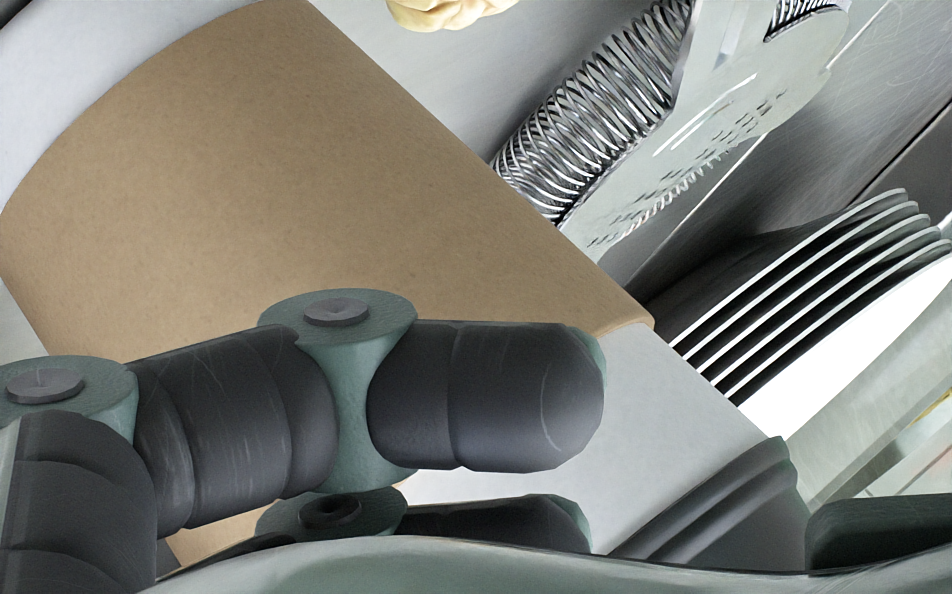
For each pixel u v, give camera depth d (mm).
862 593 122
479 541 137
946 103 896
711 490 280
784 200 823
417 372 196
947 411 1226
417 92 444
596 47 503
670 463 281
